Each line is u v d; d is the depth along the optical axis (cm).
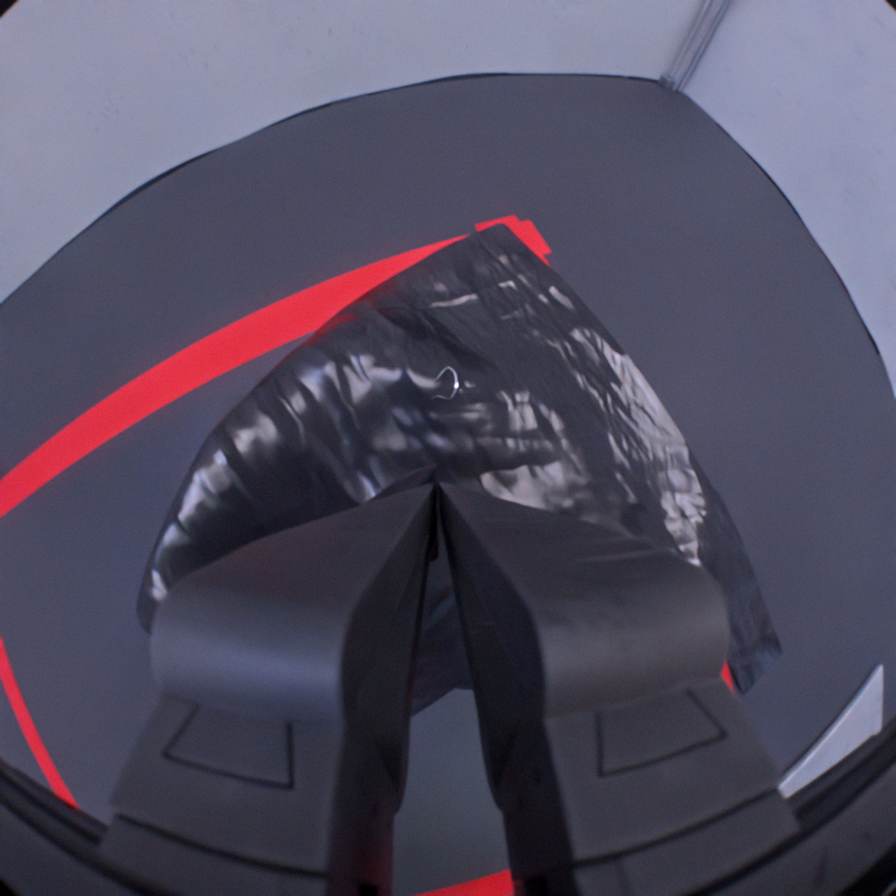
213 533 14.9
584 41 25.6
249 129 25.2
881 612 19.8
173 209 23.6
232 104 21.6
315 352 18.0
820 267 26.8
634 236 24.6
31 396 19.9
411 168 24.8
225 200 23.8
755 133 27.2
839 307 25.9
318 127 25.9
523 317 22.3
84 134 15.4
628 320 23.0
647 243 24.6
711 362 22.9
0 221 14.7
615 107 29.0
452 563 8.0
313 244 23.0
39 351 20.7
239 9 13.3
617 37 25.1
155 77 15.0
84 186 19.7
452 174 24.9
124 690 16.5
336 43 20.4
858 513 21.5
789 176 27.0
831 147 19.3
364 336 18.9
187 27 12.3
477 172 25.0
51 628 16.6
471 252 22.9
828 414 23.1
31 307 21.5
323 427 17.8
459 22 21.9
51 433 19.5
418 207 24.0
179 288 22.1
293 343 21.6
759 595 19.7
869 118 12.8
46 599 17.0
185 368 20.9
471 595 7.0
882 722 17.2
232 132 24.5
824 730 17.5
